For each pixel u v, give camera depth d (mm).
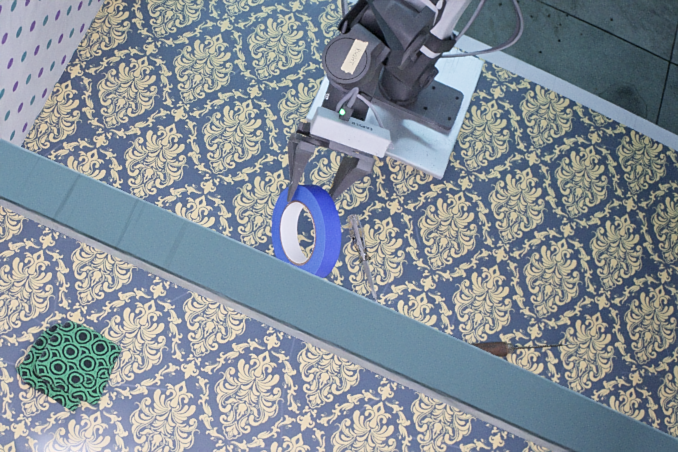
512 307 1454
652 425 1400
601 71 2406
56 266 1460
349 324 596
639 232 1497
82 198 617
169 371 1415
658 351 1436
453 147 1522
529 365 1426
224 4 1605
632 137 1550
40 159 625
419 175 1517
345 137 1149
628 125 1560
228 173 1511
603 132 1551
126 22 1591
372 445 1387
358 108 1211
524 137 1543
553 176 1523
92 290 1450
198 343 1428
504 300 1457
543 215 1502
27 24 1316
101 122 1534
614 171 1529
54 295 1446
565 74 2399
